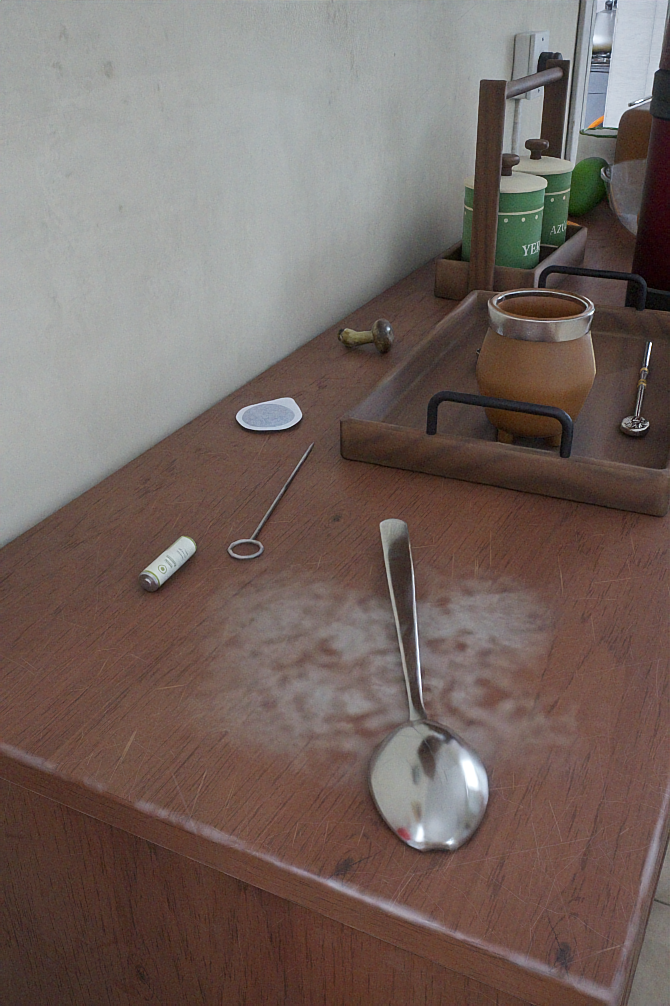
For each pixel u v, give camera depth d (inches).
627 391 34.20
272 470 29.79
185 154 30.55
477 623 22.88
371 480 29.15
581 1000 14.98
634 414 31.90
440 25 46.16
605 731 19.67
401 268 48.11
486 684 20.97
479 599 23.73
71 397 28.16
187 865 19.13
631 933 15.66
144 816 18.19
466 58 50.01
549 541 26.02
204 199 31.98
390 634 22.55
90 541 26.29
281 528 26.77
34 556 25.67
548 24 61.13
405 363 33.86
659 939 53.43
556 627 22.71
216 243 33.15
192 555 25.41
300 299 39.37
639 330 38.72
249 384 35.77
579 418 32.27
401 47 42.85
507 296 30.15
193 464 30.20
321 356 38.17
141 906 20.63
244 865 17.43
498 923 15.81
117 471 29.85
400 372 33.47
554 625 22.78
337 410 33.64
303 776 18.69
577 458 27.25
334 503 27.96
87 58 25.85
